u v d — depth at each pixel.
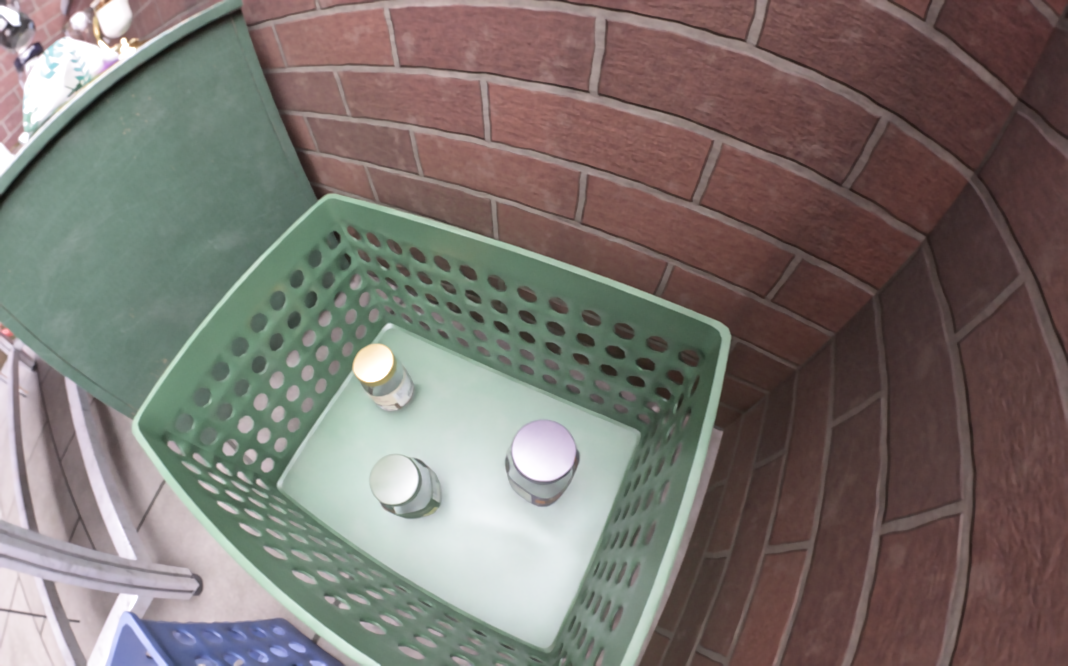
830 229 0.264
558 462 0.400
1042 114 0.063
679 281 0.405
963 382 0.142
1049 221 0.075
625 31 0.227
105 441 0.534
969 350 0.142
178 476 0.264
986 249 0.135
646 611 0.220
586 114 0.301
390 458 0.444
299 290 0.464
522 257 0.389
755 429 0.464
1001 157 0.113
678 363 0.412
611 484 0.550
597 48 0.247
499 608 0.456
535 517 0.524
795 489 0.302
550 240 0.454
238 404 0.418
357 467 0.555
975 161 0.141
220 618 0.404
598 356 0.474
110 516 0.344
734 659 0.242
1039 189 0.080
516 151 0.369
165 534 0.460
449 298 0.523
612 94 0.275
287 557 0.292
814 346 0.369
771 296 0.354
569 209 0.401
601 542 0.499
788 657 0.185
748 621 0.260
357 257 0.542
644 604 0.226
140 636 0.166
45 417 0.534
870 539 0.176
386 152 0.453
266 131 0.423
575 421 0.603
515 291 0.443
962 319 0.154
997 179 0.121
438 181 0.457
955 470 0.127
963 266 0.160
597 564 0.458
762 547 0.308
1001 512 0.083
